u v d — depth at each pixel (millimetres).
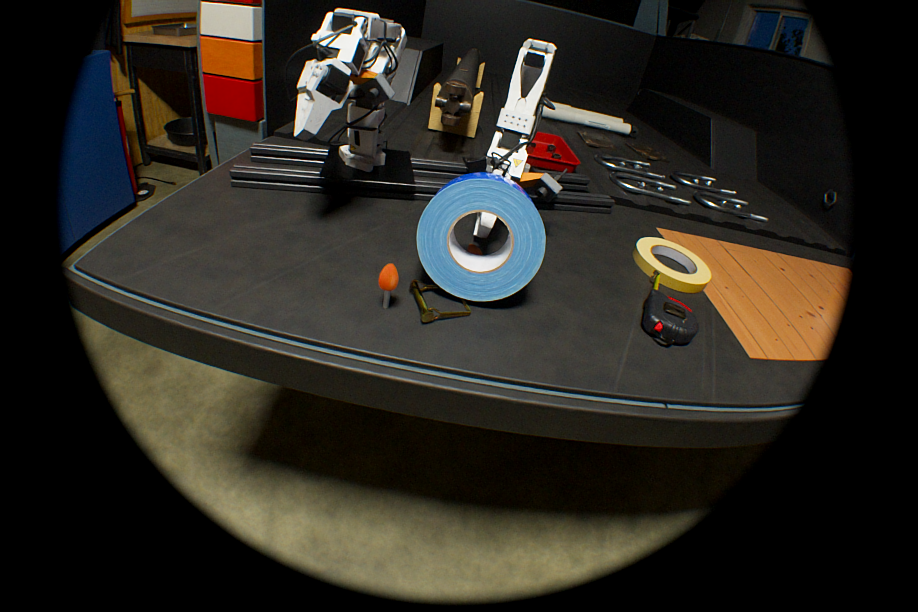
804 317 505
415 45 1482
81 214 1392
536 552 830
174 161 2344
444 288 410
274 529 764
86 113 1322
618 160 1090
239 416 1017
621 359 382
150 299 333
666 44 2191
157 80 2189
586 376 354
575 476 1046
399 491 933
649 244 597
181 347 328
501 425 337
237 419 1007
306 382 330
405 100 1275
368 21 441
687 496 994
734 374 381
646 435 334
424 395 322
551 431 337
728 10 3968
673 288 521
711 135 1321
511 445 1116
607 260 564
